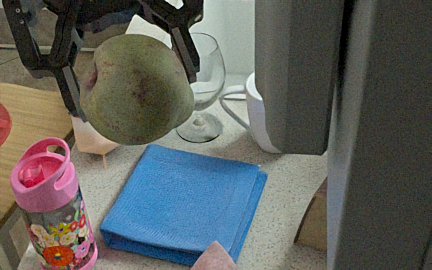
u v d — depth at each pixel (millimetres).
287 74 132
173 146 893
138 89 369
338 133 141
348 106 119
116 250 752
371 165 112
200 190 807
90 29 440
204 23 1355
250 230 766
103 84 371
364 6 101
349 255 130
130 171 857
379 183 115
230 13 1403
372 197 118
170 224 764
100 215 797
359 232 125
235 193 799
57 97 1180
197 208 783
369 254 129
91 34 2688
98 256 746
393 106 103
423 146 108
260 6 134
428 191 115
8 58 2756
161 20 448
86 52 2765
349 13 130
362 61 99
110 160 876
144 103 371
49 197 624
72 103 416
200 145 892
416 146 108
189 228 758
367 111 104
